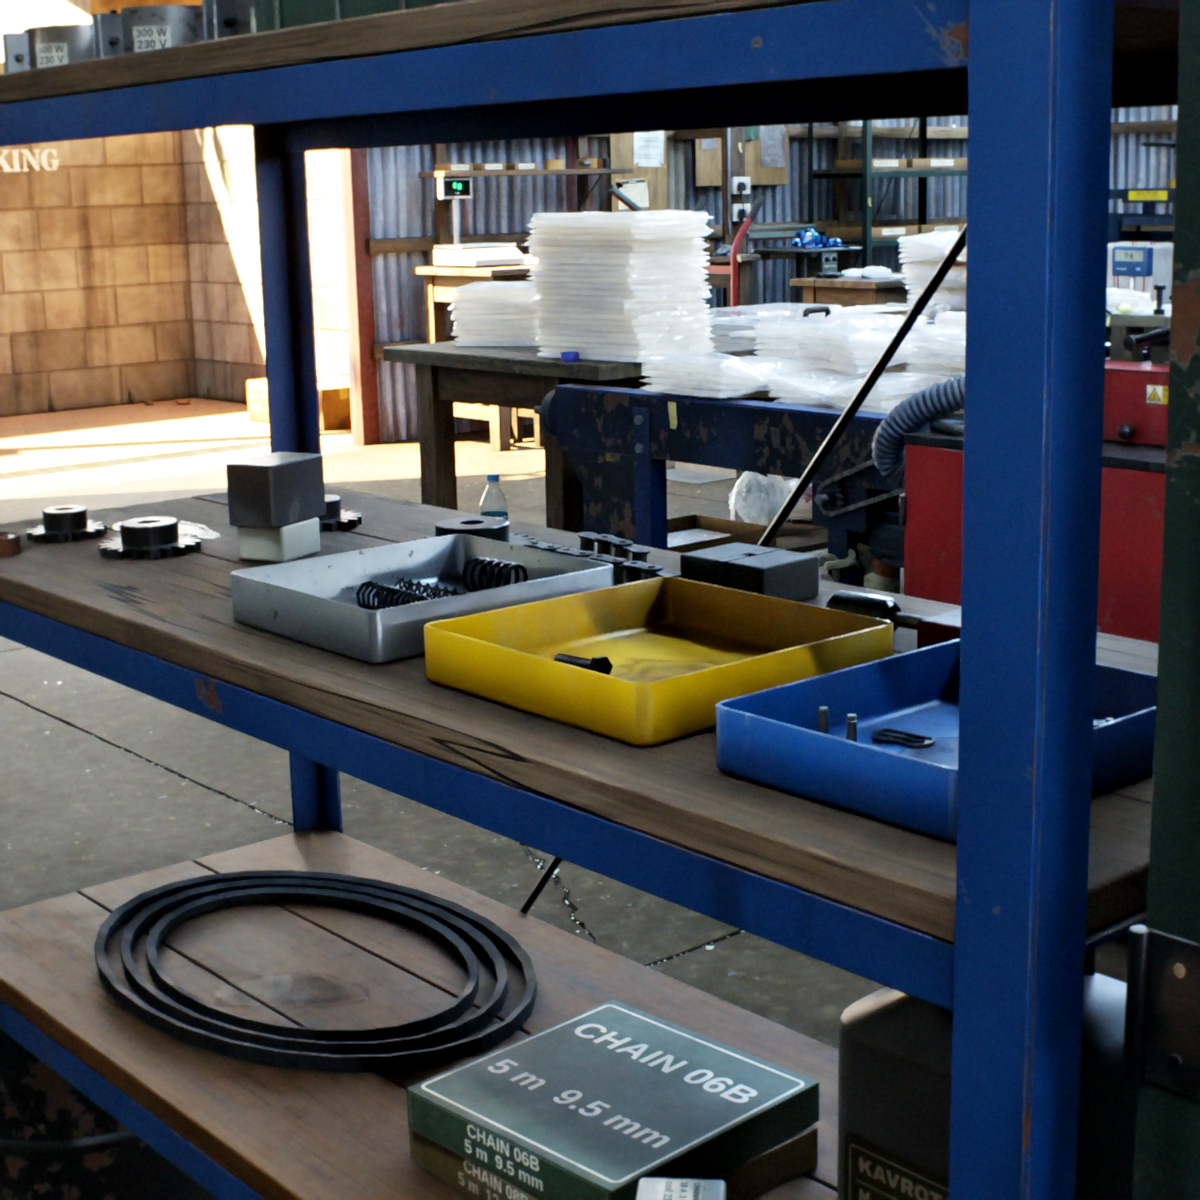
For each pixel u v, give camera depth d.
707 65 0.809
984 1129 0.776
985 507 0.726
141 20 1.412
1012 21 0.681
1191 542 0.658
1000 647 0.731
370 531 1.643
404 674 1.155
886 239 10.657
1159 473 2.814
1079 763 0.746
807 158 10.955
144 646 1.312
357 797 3.873
